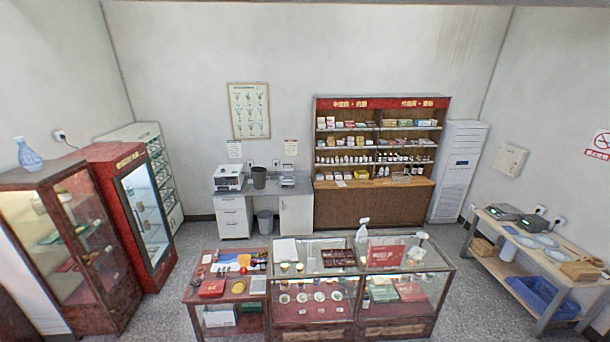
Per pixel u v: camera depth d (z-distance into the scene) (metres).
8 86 1.824
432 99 3.227
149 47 2.990
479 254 3.136
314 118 3.293
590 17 2.305
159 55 3.035
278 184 3.600
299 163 3.808
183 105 3.315
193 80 3.186
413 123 3.618
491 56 3.292
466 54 3.260
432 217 4.032
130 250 2.517
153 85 3.181
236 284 2.083
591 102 2.315
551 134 2.669
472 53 3.259
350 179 3.757
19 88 1.899
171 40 2.973
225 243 3.650
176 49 3.018
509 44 3.135
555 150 2.633
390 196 3.702
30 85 1.983
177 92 3.238
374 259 1.944
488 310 2.661
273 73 3.211
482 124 3.391
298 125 3.540
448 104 3.270
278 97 3.349
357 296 2.046
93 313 2.223
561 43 2.551
